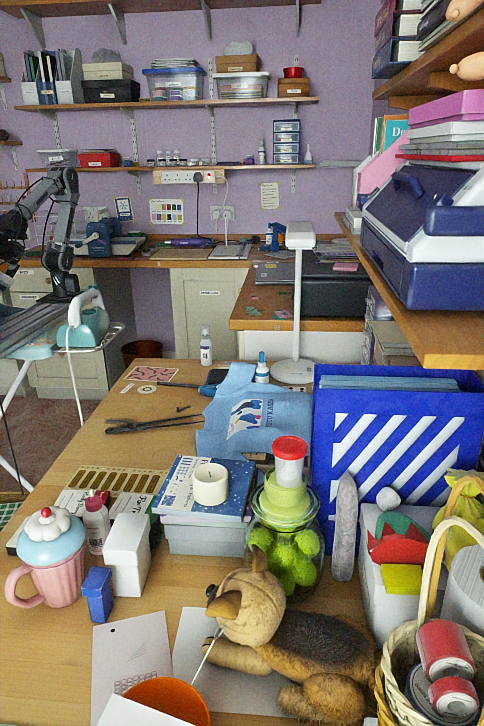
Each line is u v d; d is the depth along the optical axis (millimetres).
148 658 668
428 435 722
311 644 606
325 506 793
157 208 3018
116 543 733
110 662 664
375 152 1268
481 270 492
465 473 674
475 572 515
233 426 1199
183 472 885
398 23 855
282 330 1605
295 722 591
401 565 636
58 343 1425
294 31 2582
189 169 2690
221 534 811
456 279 498
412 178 597
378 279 671
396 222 608
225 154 2857
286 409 1233
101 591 691
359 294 1549
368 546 645
